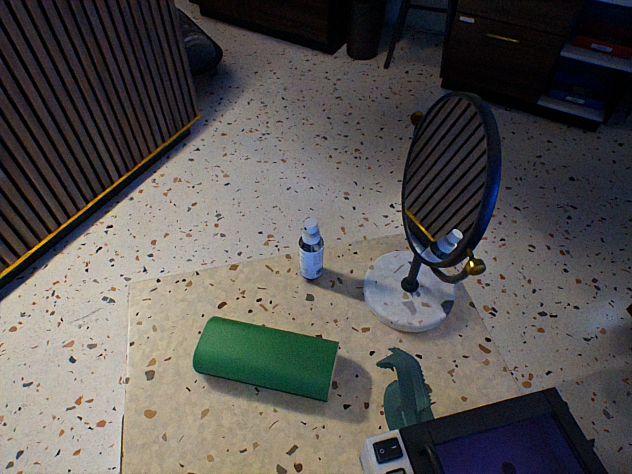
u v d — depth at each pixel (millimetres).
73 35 1310
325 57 2445
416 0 2539
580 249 1621
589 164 1912
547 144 1994
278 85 2268
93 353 1348
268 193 1783
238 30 2622
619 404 1272
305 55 2455
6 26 1149
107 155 1587
